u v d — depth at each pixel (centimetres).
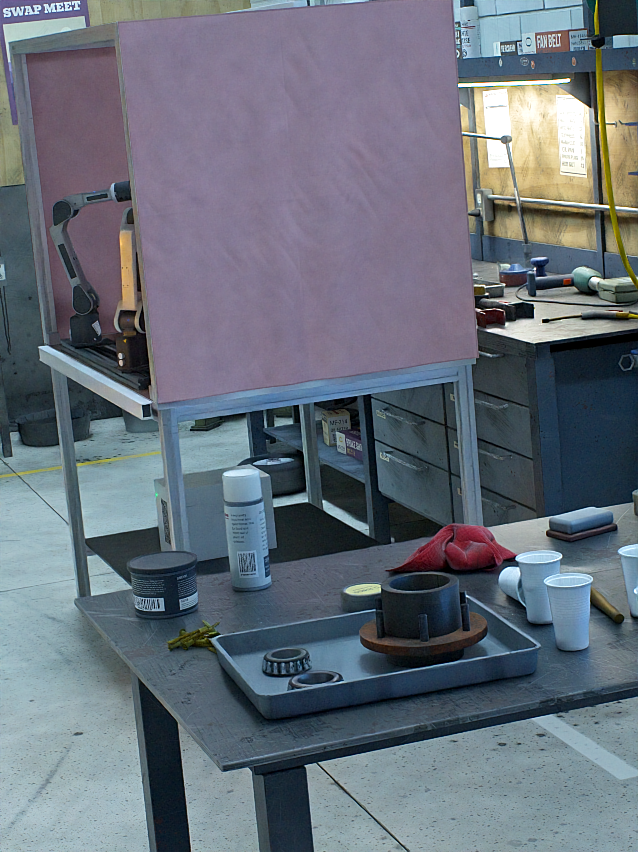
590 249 654.4
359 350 509.6
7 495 829.7
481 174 731.3
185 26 481.4
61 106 619.0
